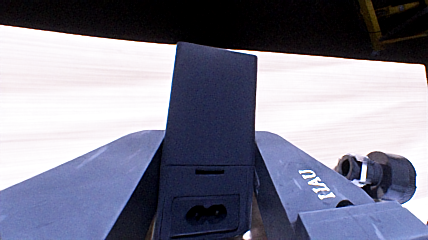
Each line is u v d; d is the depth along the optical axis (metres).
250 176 0.097
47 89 0.109
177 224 0.082
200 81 0.095
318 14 1.119
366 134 0.176
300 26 1.067
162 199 0.083
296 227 0.052
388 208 0.058
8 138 0.102
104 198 0.055
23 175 0.102
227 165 0.095
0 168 0.100
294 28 1.052
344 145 0.167
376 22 1.116
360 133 0.174
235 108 0.099
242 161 0.096
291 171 0.081
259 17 0.992
